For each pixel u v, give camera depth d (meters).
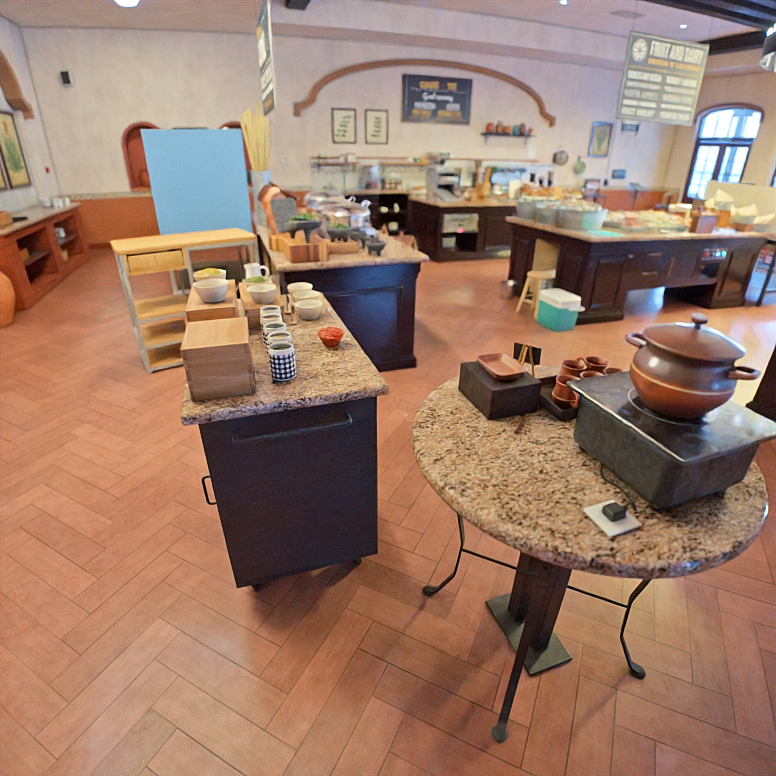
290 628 1.669
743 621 1.681
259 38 3.532
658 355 0.946
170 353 3.779
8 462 2.518
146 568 1.895
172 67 7.443
